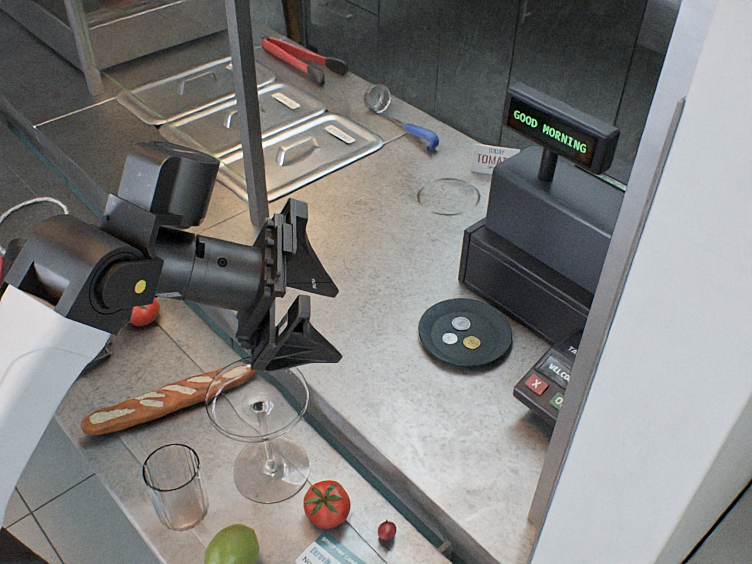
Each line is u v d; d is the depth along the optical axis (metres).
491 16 2.592
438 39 2.835
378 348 1.071
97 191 1.363
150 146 0.562
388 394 1.010
